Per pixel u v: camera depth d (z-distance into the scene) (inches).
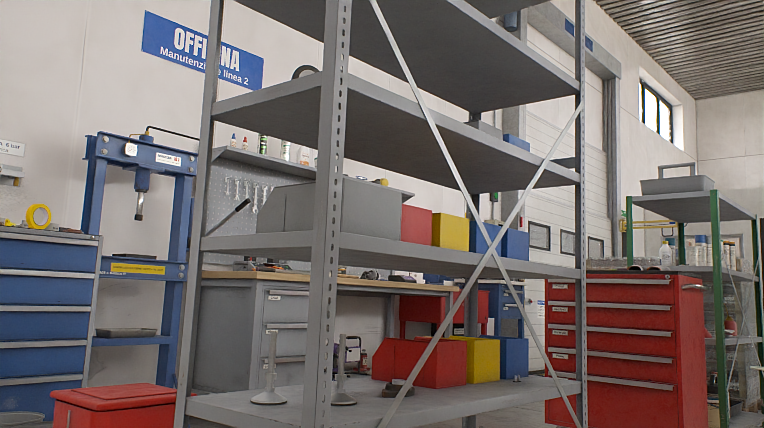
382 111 54.02
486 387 69.16
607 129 367.58
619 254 353.61
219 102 57.03
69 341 108.01
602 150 366.23
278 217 59.16
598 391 128.00
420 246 54.18
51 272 106.47
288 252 53.43
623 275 127.90
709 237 149.82
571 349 131.72
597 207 349.96
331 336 45.01
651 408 121.08
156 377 136.17
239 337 139.12
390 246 51.05
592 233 336.09
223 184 160.06
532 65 75.12
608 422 125.91
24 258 104.54
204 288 150.52
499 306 226.71
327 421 44.20
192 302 55.07
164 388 74.65
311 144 66.80
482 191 90.56
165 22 151.83
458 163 72.97
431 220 67.28
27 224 110.23
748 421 150.44
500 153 67.31
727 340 136.59
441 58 74.05
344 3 48.36
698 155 528.09
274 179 173.07
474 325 90.32
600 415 127.11
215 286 147.72
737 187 505.88
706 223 390.73
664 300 122.17
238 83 167.26
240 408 50.49
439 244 68.21
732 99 517.46
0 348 101.13
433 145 65.04
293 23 66.29
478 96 87.06
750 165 502.16
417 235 65.16
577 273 79.12
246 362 133.41
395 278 198.86
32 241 105.62
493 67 76.22
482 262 61.40
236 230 162.23
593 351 128.71
